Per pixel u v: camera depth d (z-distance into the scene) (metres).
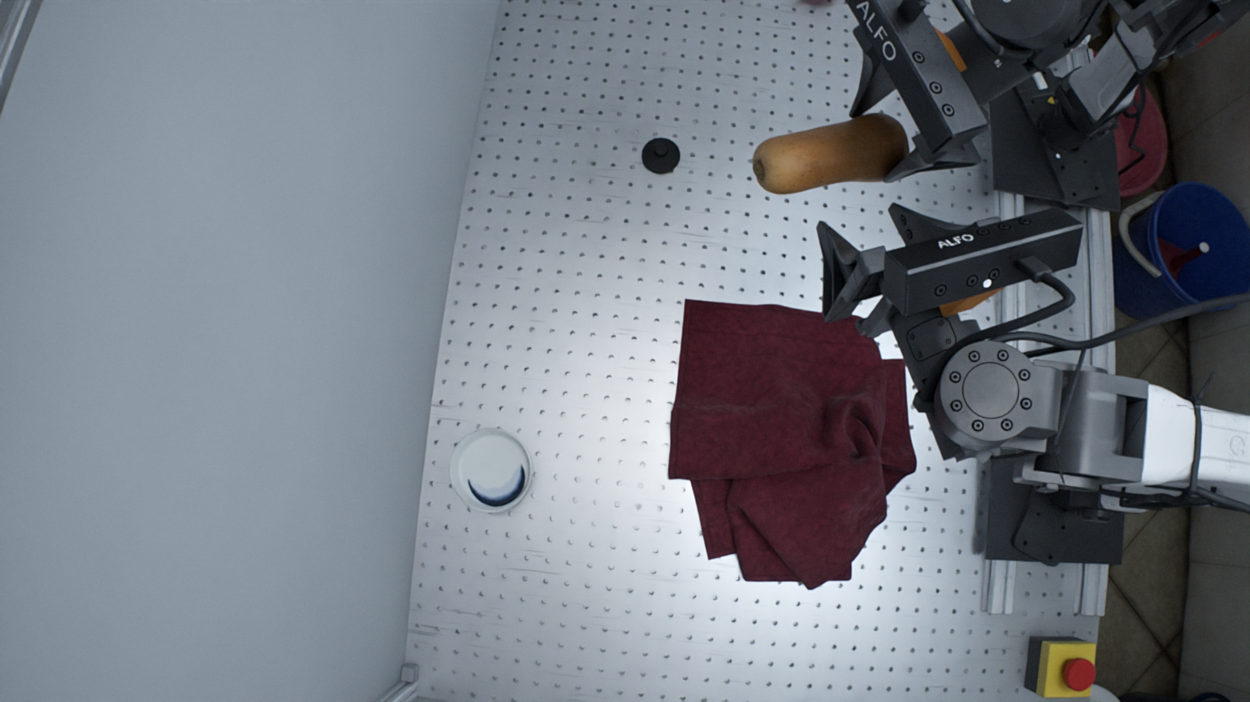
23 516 0.262
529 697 0.841
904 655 0.849
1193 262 1.715
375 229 0.651
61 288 0.278
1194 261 1.711
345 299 0.604
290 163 0.477
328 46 0.502
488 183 0.931
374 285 0.666
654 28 0.964
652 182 0.931
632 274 0.914
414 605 0.856
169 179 0.346
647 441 0.885
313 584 0.580
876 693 0.842
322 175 0.529
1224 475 0.407
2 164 0.233
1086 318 0.902
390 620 0.786
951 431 0.410
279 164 0.462
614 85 0.951
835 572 0.848
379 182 0.645
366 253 0.638
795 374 0.890
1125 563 1.696
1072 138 0.854
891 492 0.877
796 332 0.900
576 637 0.852
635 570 0.864
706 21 0.966
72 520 0.295
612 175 0.933
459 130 0.872
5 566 0.251
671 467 0.867
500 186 0.930
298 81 0.468
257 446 0.475
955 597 0.858
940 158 0.459
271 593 0.505
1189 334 1.777
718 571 0.864
